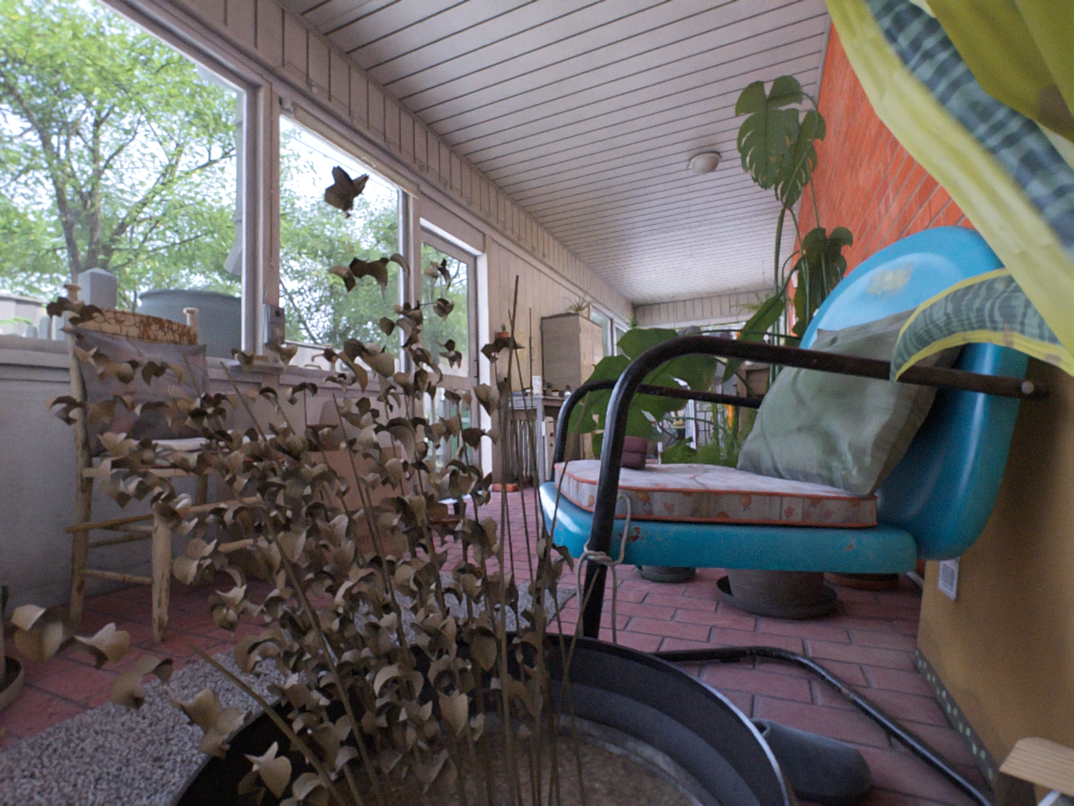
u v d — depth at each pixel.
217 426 1.818
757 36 2.829
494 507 3.430
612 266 6.882
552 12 2.623
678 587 1.659
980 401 0.672
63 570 1.684
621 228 5.552
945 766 0.740
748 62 3.032
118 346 1.594
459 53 2.891
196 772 0.332
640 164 4.191
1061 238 0.150
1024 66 0.096
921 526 0.722
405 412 2.220
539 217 5.205
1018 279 0.159
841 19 0.234
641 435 1.490
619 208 5.035
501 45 2.839
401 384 0.327
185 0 2.075
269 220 2.440
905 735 0.814
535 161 4.094
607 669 0.512
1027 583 0.696
